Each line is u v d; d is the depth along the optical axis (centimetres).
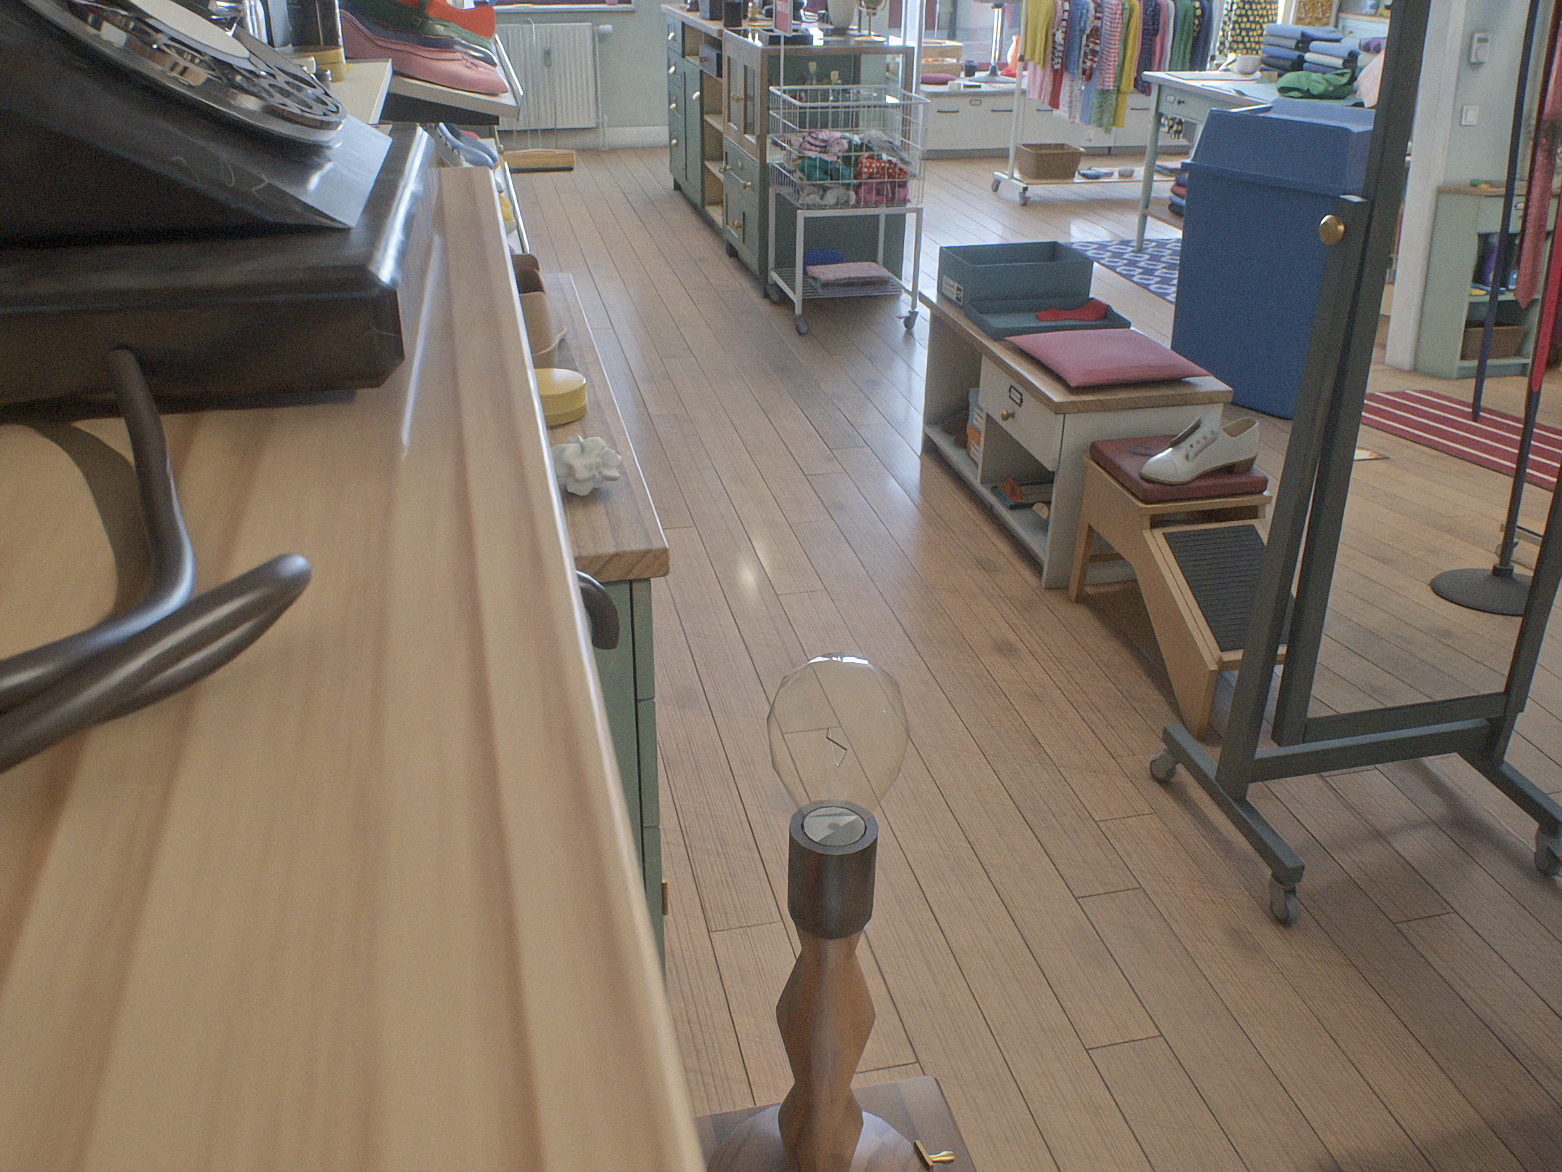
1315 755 205.8
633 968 12.0
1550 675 259.3
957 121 770.3
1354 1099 165.6
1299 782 226.9
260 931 12.3
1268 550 187.9
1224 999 181.3
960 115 769.0
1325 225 164.0
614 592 114.8
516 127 780.8
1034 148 681.0
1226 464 253.4
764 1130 70.1
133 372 22.7
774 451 361.6
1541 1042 173.8
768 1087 167.4
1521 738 239.4
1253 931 193.5
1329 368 171.6
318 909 12.6
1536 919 195.8
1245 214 374.2
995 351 297.2
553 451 121.1
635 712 123.2
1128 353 281.3
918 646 267.6
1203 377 282.7
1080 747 236.1
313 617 17.7
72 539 19.8
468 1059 11.0
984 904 198.7
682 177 644.6
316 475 22.1
